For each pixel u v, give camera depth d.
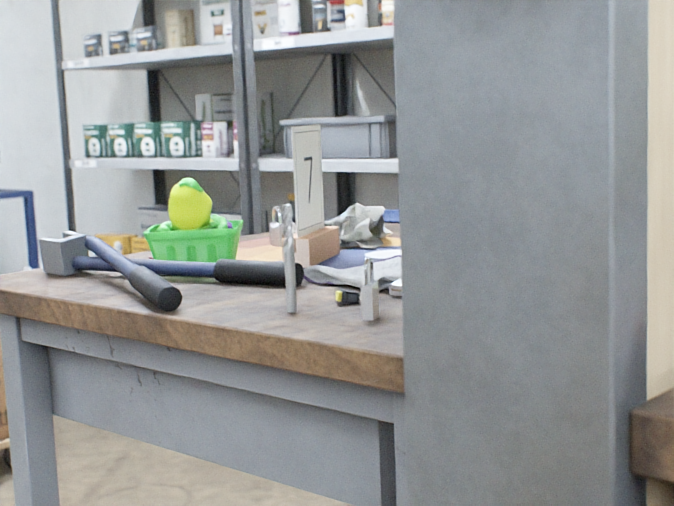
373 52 3.385
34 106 4.502
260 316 0.958
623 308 0.615
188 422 1.088
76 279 1.223
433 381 0.700
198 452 1.083
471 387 0.679
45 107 4.543
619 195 0.601
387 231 1.436
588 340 0.616
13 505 2.957
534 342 0.642
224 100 3.666
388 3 2.822
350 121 2.961
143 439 1.147
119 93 4.329
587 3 0.587
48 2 4.518
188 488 3.035
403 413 0.832
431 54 0.665
